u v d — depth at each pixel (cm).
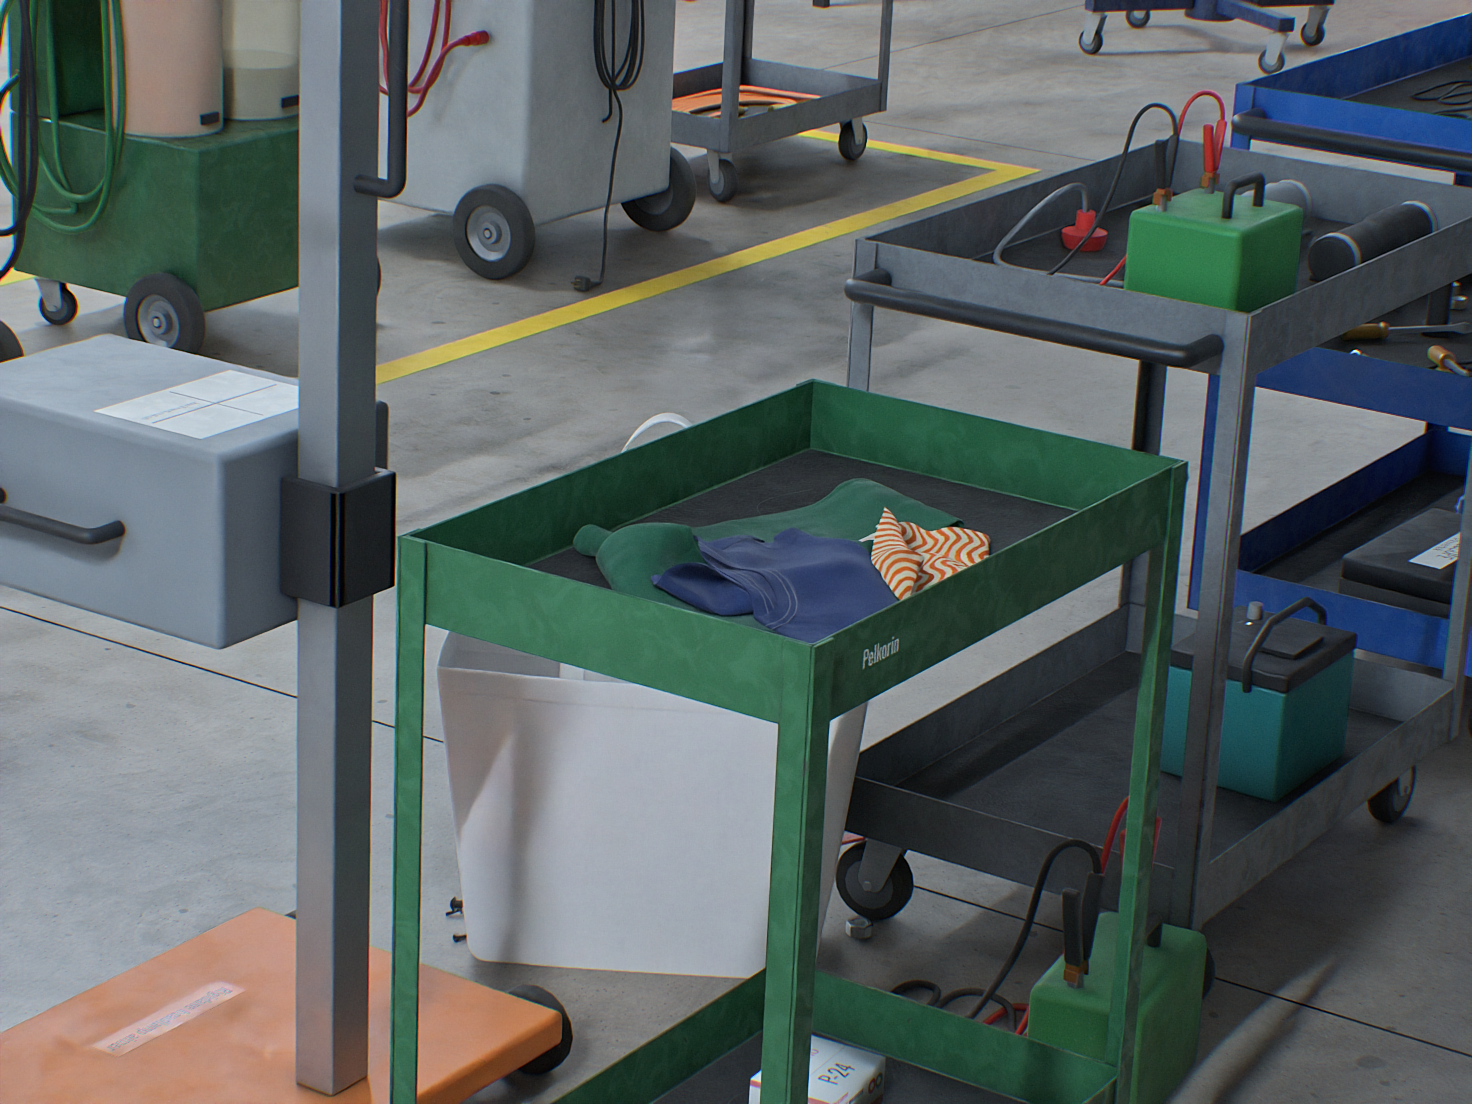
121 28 623.4
